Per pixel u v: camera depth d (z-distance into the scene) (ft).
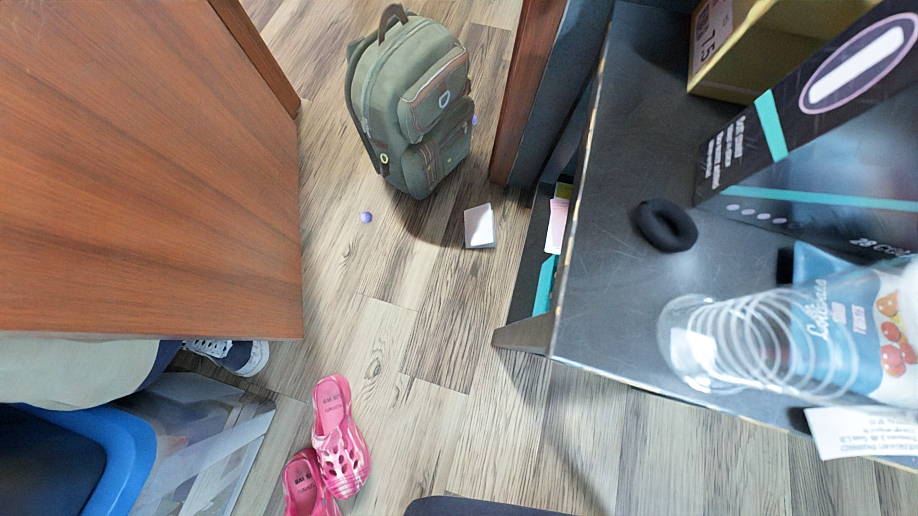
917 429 0.771
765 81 1.040
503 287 2.738
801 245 0.917
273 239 2.373
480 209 2.873
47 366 1.035
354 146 3.256
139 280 1.257
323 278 2.775
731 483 2.240
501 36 3.794
